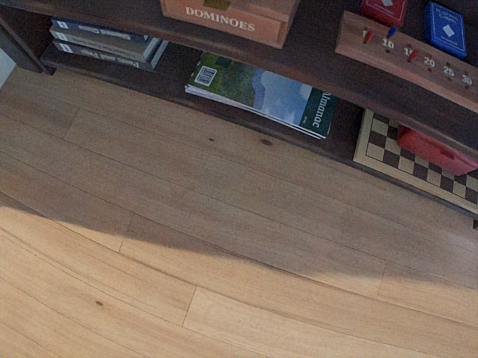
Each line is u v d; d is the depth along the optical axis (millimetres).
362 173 592
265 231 552
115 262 522
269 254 541
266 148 594
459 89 335
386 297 528
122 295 507
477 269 549
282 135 528
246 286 524
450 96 343
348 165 538
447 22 368
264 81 532
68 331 480
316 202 571
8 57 591
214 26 349
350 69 350
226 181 573
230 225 552
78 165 566
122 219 543
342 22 349
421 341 506
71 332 480
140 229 541
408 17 387
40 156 566
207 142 591
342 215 567
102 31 486
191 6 325
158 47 527
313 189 578
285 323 510
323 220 563
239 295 520
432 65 342
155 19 356
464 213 521
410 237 562
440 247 559
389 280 537
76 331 482
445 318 527
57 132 582
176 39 362
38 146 571
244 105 519
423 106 344
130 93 612
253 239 547
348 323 513
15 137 574
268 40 342
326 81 343
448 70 342
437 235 565
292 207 566
